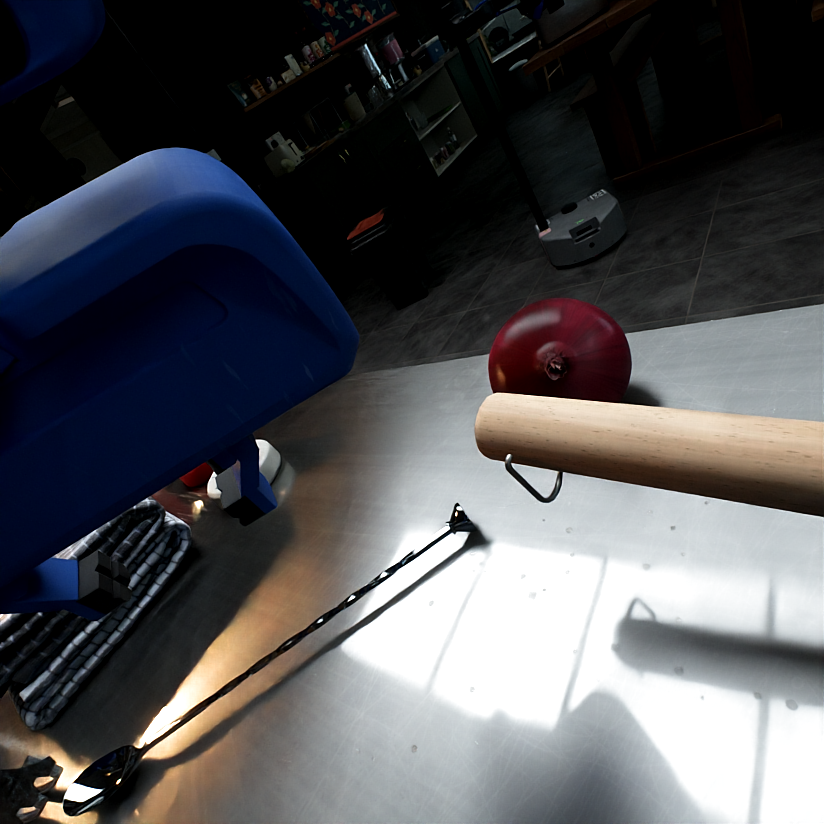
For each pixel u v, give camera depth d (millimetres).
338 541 344
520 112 5457
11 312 101
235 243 116
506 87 6060
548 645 214
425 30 5516
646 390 292
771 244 1592
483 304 2408
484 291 2511
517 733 195
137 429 141
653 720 174
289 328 143
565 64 5600
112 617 397
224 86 3744
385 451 395
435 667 235
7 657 358
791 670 164
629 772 167
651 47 2587
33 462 133
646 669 187
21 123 4156
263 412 156
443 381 426
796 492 133
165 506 553
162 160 128
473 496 306
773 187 1819
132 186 118
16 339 107
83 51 81
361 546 327
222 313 134
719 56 3243
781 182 1815
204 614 365
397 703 232
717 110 2612
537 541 257
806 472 130
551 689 200
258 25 3982
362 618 282
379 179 4129
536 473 292
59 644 372
